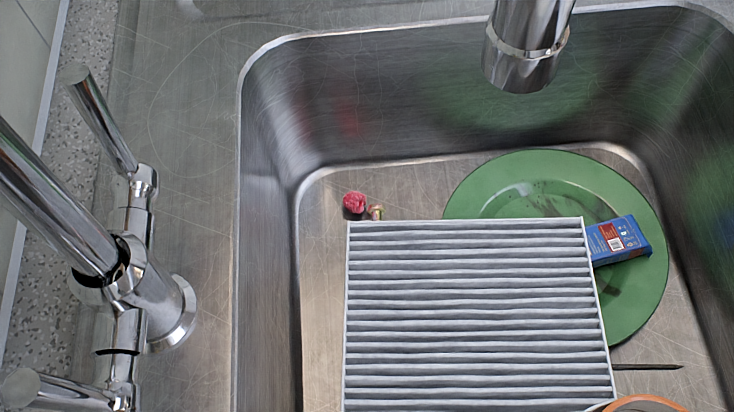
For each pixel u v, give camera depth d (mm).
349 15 505
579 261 520
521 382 474
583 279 510
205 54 493
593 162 613
